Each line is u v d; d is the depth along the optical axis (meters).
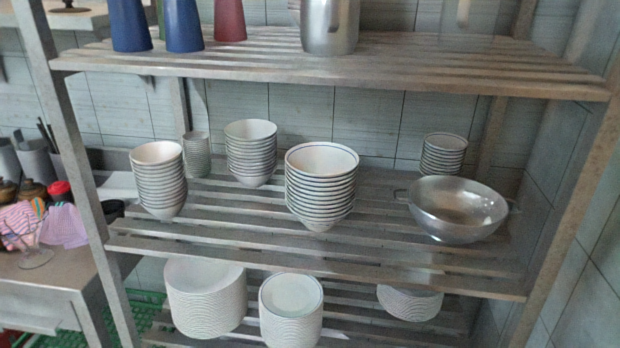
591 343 0.775
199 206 1.018
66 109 0.722
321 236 0.919
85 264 0.968
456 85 0.579
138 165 0.846
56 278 0.924
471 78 0.604
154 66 0.644
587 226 0.823
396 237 0.904
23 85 1.292
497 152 1.141
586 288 0.807
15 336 1.568
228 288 1.055
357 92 1.122
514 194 1.196
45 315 1.006
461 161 1.023
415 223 0.953
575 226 0.655
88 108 1.294
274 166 1.057
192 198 1.039
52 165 1.281
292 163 0.877
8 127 1.386
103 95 1.261
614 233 0.737
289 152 0.884
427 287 0.774
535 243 1.045
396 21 1.015
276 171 1.179
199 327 1.083
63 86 0.710
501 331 1.213
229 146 1.007
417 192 0.971
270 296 1.080
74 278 0.925
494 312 1.283
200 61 0.692
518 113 1.077
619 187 0.735
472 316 1.462
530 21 0.928
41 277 0.927
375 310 1.228
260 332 1.149
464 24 0.727
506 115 1.085
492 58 0.735
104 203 1.156
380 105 1.129
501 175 1.173
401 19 1.011
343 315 1.219
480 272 0.816
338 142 1.207
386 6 1.002
